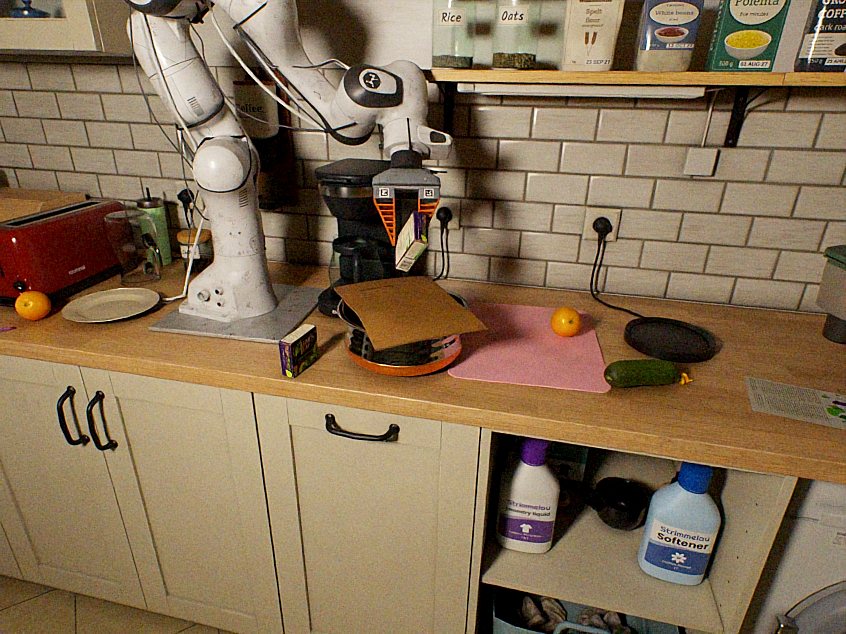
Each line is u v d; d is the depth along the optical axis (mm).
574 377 992
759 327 1214
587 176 1289
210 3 986
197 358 1041
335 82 1339
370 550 1137
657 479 1369
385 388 951
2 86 1569
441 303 1030
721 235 1271
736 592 966
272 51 976
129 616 1505
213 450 1127
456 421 917
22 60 1522
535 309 1282
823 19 962
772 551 970
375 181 990
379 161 1259
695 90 1011
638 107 1206
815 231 1222
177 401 1083
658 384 965
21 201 1509
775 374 1020
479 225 1399
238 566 1265
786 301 1297
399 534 1097
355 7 1261
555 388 960
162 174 1562
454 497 1012
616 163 1262
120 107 1506
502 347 1098
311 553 1185
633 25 1147
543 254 1390
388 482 1047
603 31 1051
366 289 1085
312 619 1279
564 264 1388
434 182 994
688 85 1012
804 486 899
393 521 1087
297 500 1121
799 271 1263
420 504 1051
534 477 1072
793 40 1095
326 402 968
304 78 1032
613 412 894
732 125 1171
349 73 954
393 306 992
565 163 1288
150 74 1003
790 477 834
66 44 1129
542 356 1065
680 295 1350
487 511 1126
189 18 1000
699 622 1012
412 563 1123
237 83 1280
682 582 1079
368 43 1286
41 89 1543
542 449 1051
